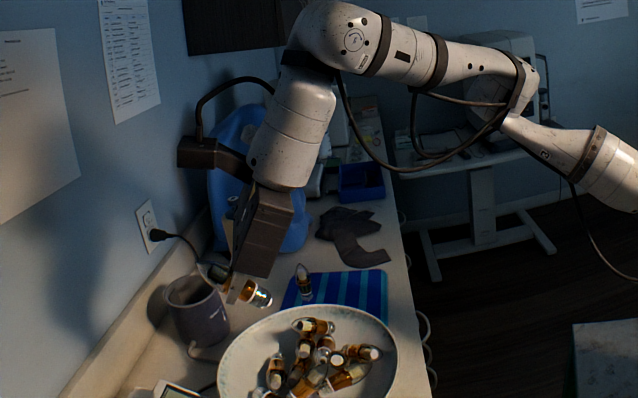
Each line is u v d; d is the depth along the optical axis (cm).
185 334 55.9
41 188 45.0
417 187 236.8
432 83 47.6
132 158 74.0
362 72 41.2
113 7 76.2
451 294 169.4
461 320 149.1
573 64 244.9
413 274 190.9
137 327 53.8
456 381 112.9
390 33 42.4
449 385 111.3
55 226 45.5
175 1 109.2
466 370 118.0
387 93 236.6
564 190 242.5
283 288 77.5
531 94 56.0
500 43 187.1
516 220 229.7
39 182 44.9
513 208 239.6
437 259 200.0
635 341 48.4
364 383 46.5
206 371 49.9
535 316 141.8
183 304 63.6
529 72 55.4
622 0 248.0
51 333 34.7
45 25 53.8
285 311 60.5
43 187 45.5
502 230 214.2
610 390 39.7
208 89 125.5
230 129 97.2
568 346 118.3
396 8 237.8
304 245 96.6
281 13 115.4
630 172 44.7
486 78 57.3
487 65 51.3
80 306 43.7
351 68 39.8
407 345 57.7
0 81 41.4
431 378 116.4
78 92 60.4
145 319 57.3
